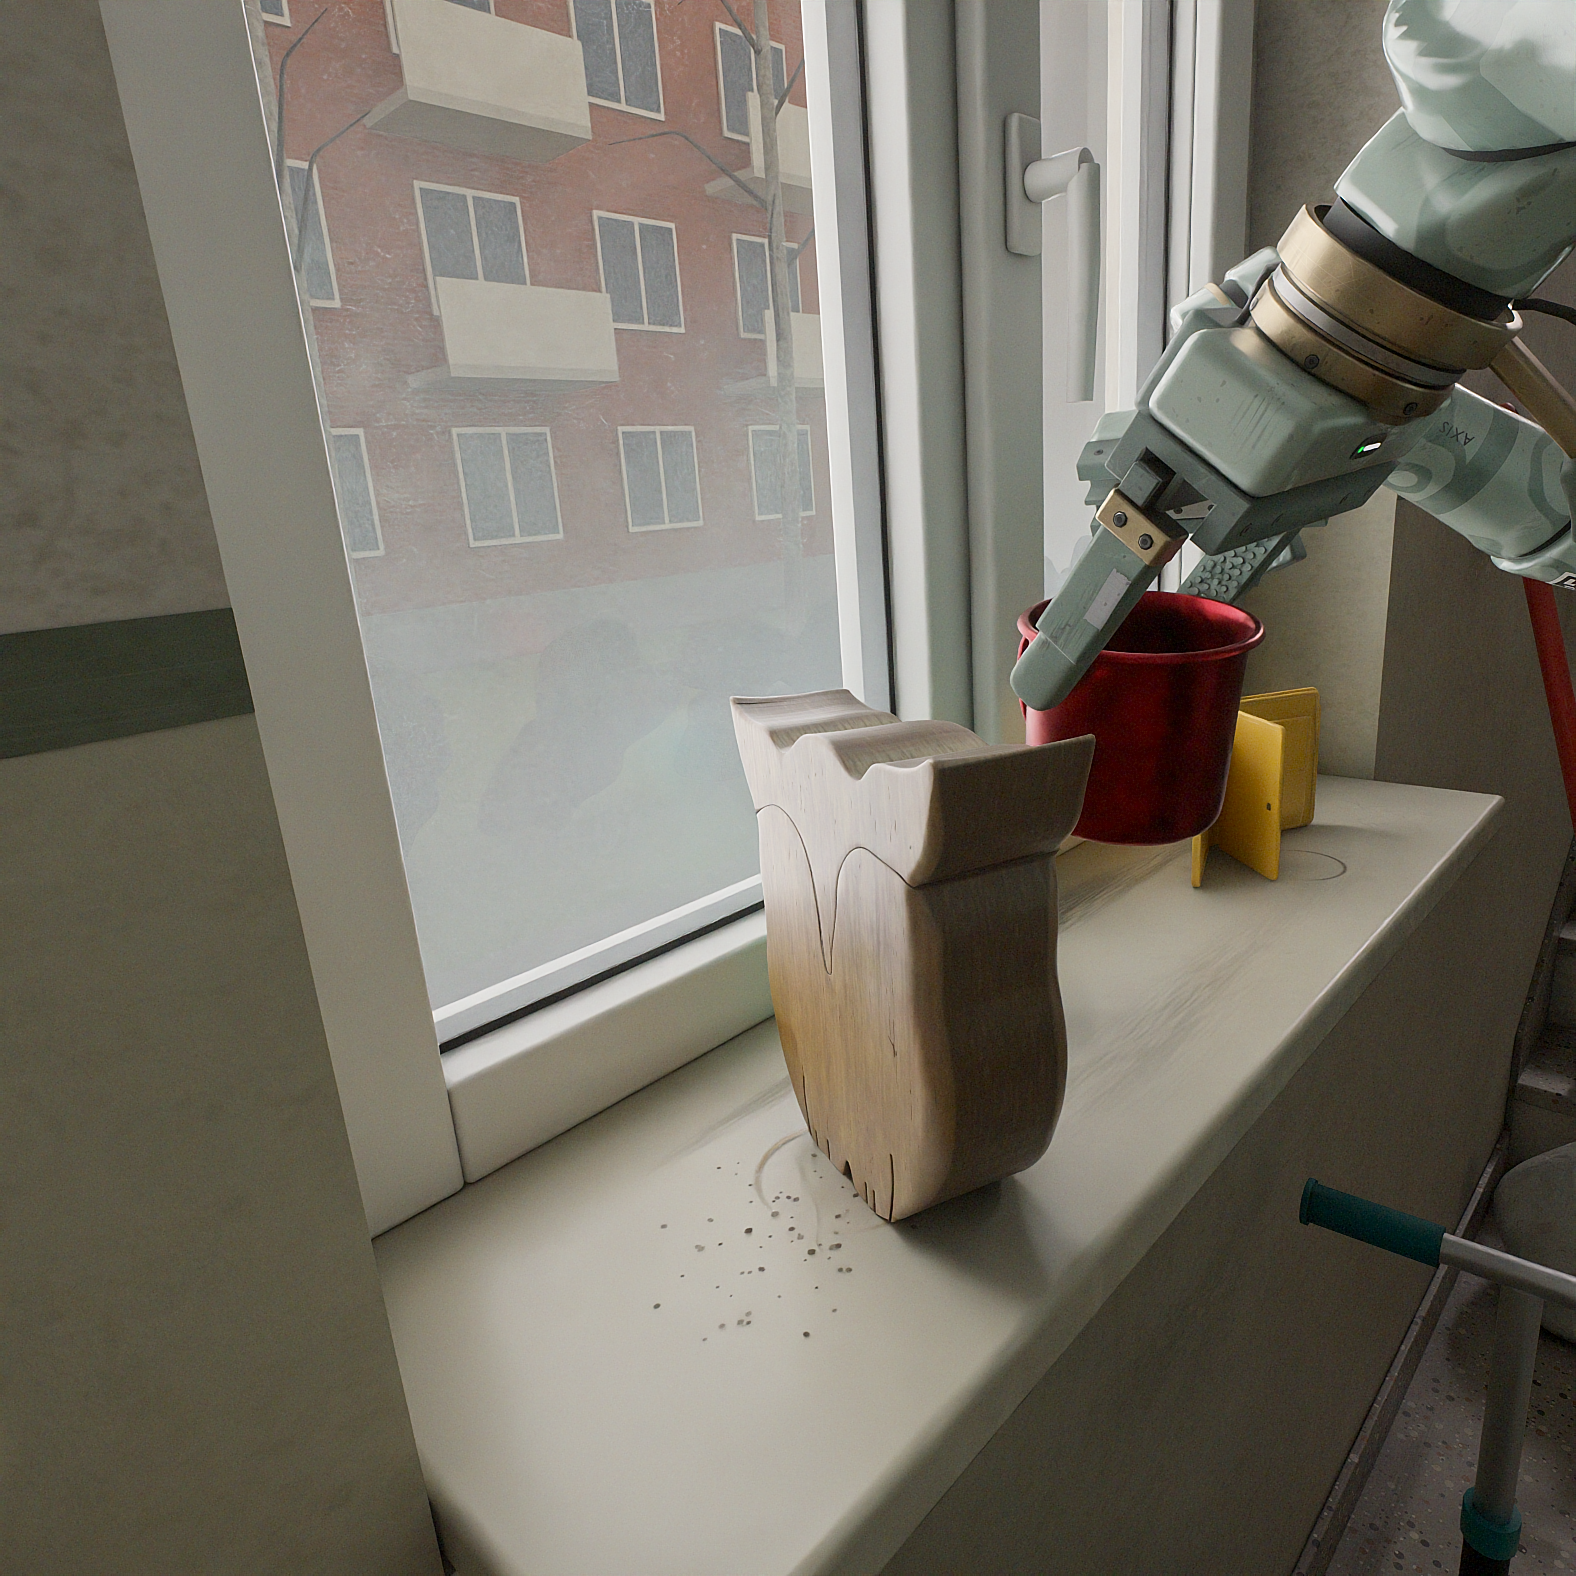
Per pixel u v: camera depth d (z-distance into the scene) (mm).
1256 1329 883
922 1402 322
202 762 231
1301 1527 1106
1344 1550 1195
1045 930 355
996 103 565
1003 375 604
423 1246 410
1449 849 734
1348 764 921
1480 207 256
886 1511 295
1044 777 325
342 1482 281
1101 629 337
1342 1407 1170
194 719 228
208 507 225
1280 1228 894
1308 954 594
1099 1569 696
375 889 394
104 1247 230
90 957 221
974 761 311
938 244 579
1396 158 280
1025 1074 360
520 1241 408
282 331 344
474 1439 322
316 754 371
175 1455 248
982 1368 334
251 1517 263
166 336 215
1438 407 303
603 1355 350
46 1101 218
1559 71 225
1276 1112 840
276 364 345
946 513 619
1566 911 1908
